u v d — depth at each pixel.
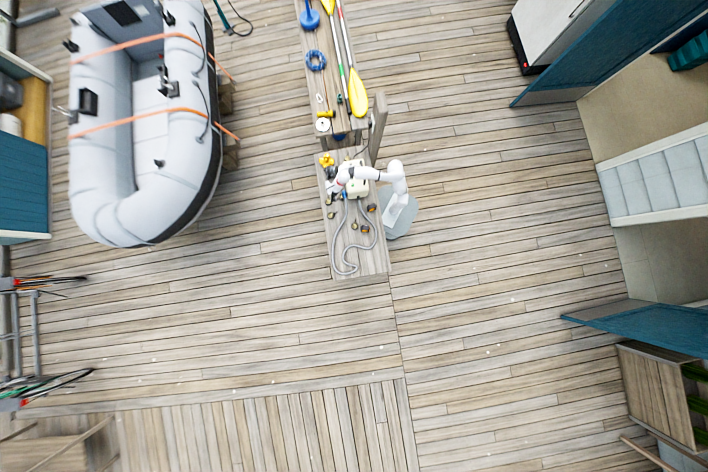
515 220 1.859
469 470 1.716
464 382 1.776
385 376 1.811
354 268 1.277
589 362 1.735
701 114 1.847
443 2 2.057
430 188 1.915
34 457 1.655
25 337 1.993
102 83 1.453
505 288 1.820
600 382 1.717
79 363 1.946
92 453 1.873
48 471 1.640
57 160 2.129
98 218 1.143
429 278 1.857
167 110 1.299
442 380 1.786
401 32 2.051
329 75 1.337
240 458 1.811
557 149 1.890
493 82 1.966
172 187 1.237
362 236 1.289
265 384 1.866
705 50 1.665
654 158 1.465
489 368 1.776
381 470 1.751
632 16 1.130
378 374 1.815
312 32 1.368
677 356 1.416
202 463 1.821
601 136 1.878
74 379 1.687
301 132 2.012
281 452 1.800
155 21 1.490
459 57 2.001
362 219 1.296
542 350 1.764
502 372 1.767
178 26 1.376
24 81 2.119
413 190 1.921
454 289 1.846
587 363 1.735
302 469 1.780
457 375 1.786
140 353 1.926
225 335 1.900
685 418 1.338
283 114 2.036
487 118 1.941
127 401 1.895
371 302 1.866
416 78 2.003
